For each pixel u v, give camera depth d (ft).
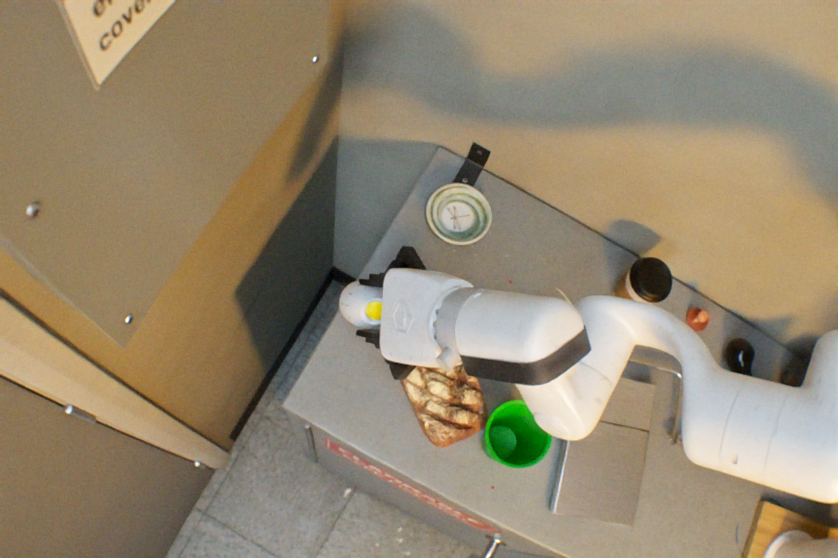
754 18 1.878
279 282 4.448
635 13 2.143
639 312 2.030
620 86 2.491
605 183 3.071
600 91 2.575
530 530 2.908
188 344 3.280
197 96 1.437
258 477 5.626
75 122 1.052
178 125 1.426
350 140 3.928
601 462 2.963
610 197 3.142
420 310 2.326
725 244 2.957
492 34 2.607
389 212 4.500
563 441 3.013
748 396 1.652
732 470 1.671
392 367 2.571
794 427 1.523
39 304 1.762
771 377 3.290
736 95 2.198
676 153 2.639
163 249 1.691
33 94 0.904
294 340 5.984
